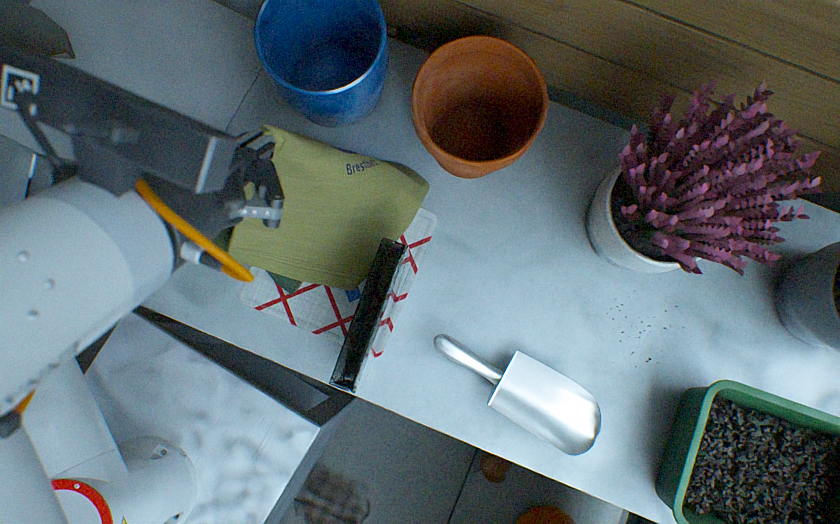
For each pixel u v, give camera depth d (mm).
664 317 703
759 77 564
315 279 692
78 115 297
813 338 646
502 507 1496
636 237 618
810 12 259
